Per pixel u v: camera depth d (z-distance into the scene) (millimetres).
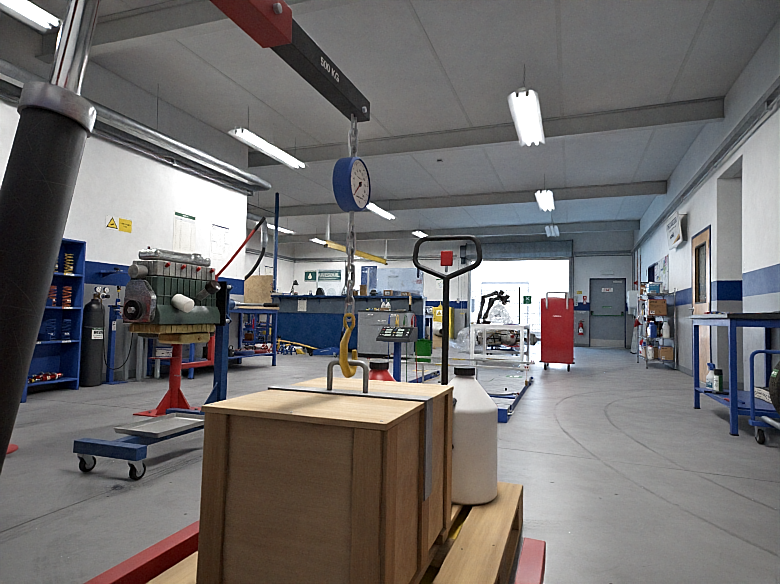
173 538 1413
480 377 6592
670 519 2041
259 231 16176
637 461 2852
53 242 562
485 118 6627
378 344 9156
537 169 8835
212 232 7158
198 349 6591
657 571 1619
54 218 562
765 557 1752
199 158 6477
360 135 7338
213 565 1115
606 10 4324
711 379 4520
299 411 1096
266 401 1213
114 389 5033
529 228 14061
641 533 1897
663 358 8401
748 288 5043
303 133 7316
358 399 1265
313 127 7073
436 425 1405
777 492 2424
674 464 2820
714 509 2169
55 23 4032
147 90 6065
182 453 2807
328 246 11834
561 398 5016
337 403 1203
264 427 1102
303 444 1066
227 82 5781
